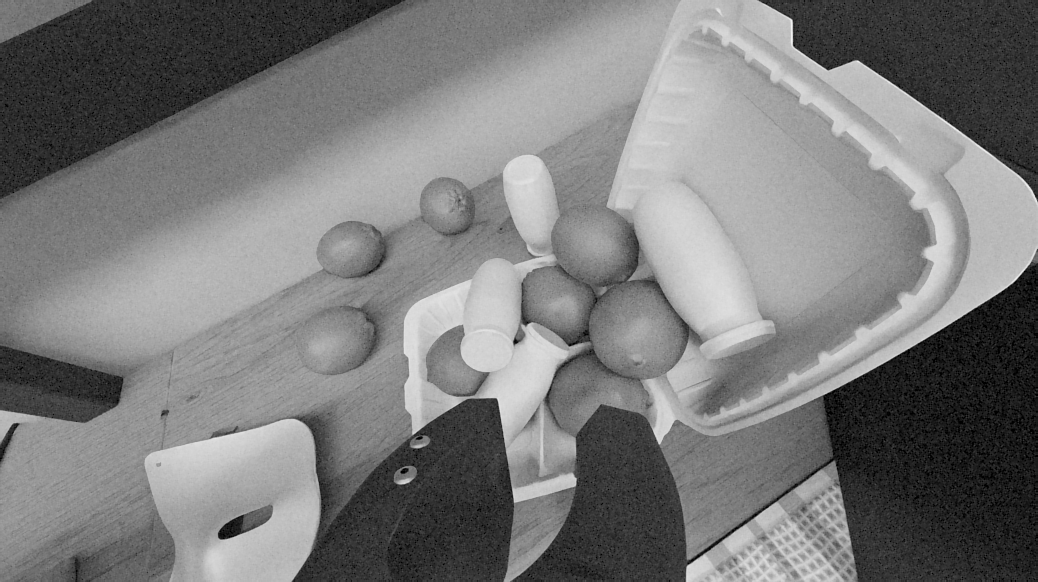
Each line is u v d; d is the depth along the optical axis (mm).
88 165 286
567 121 458
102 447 375
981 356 139
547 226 323
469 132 409
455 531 109
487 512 124
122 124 248
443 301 336
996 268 89
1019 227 84
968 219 92
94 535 326
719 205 210
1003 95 244
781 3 335
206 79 250
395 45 319
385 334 366
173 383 398
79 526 334
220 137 311
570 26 374
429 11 312
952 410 150
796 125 158
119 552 312
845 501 217
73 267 332
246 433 324
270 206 371
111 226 322
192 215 345
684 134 227
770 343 188
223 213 356
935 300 103
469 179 455
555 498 258
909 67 279
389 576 70
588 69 419
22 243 303
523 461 275
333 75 315
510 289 270
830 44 317
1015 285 129
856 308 144
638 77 457
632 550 70
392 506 85
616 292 222
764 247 184
